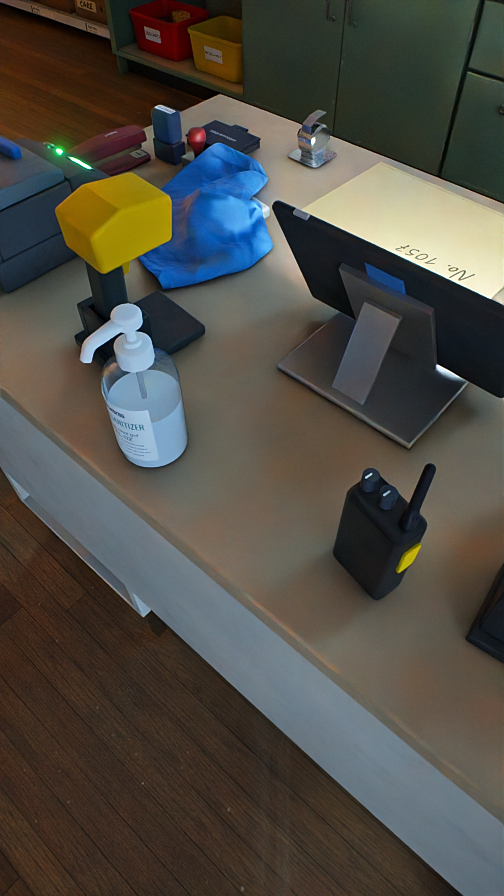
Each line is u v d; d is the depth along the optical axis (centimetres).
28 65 306.4
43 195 66.5
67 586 127.8
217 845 99.0
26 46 323.9
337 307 66.2
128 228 51.4
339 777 77.5
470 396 60.9
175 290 71.4
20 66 305.7
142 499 53.3
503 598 42.3
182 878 96.1
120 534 75.4
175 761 107.0
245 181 80.7
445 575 48.7
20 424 75.8
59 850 98.3
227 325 67.5
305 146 88.7
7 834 99.7
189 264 73.8
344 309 65.3
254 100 247.3
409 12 184.0
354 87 213.1
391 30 191.3
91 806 102.4
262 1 215.8
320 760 78.9
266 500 53.2
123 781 104.9
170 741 109.0
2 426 85.3
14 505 140.3
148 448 52.4
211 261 72.4
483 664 44.3
